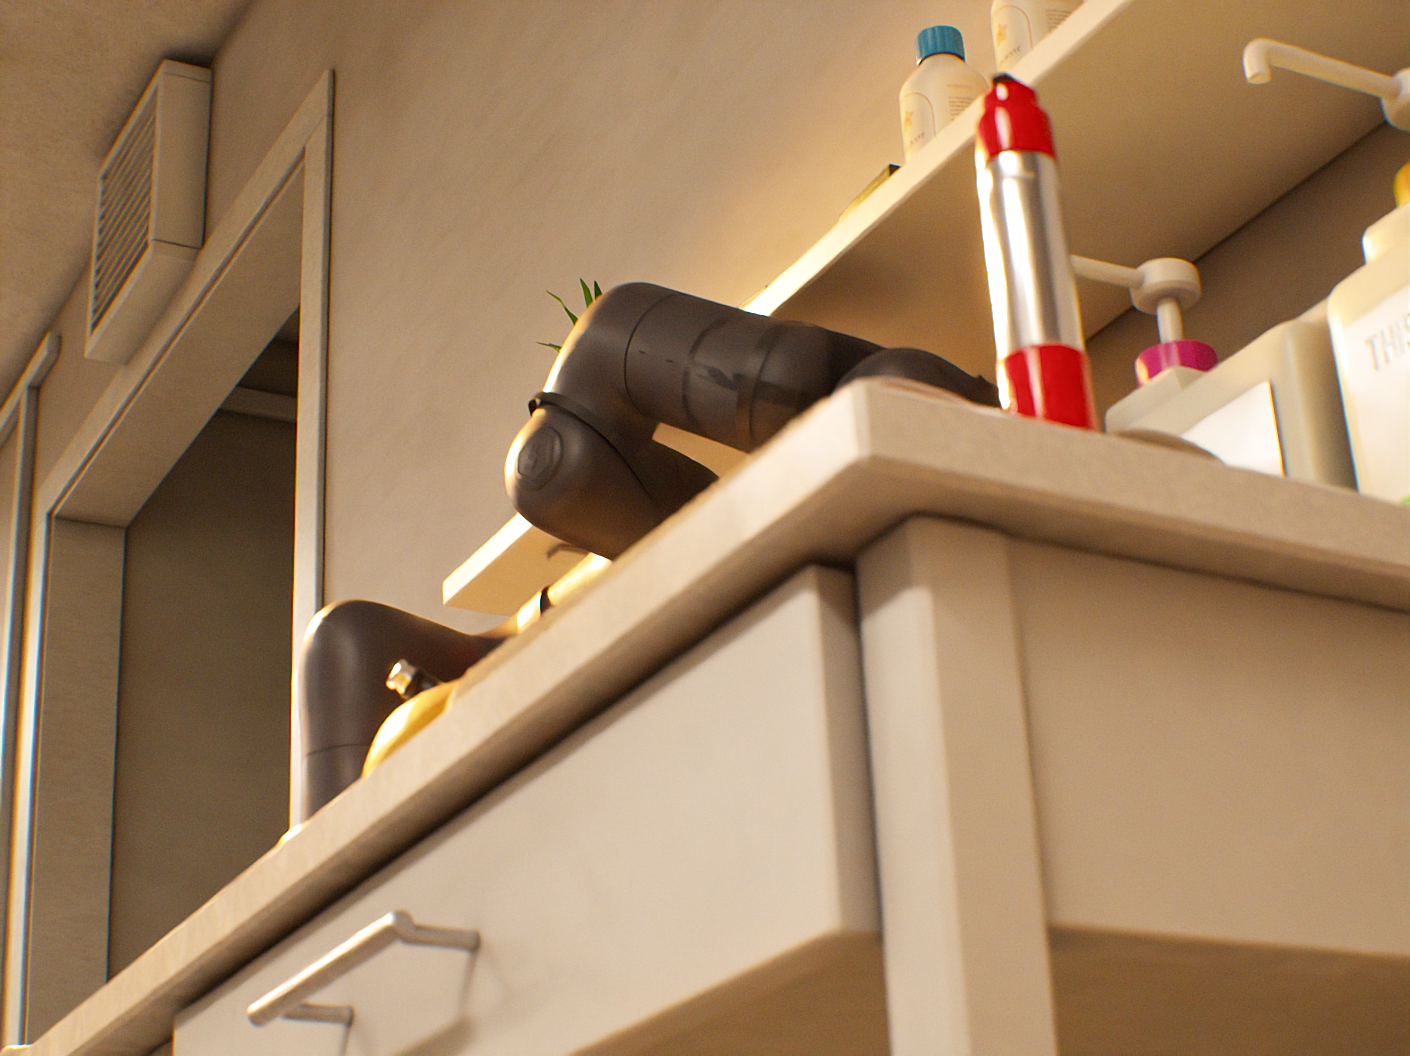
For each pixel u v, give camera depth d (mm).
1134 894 725
